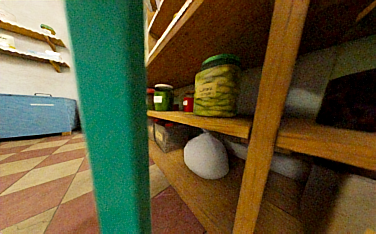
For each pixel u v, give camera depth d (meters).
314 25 0.201
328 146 0.078
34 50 1.005
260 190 0.128
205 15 0.185
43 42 1.034
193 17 0.190
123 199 0.051
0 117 0.750
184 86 0.789
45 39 1.005
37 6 0.978
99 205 0.050
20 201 0.316
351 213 0.124
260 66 0.394
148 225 0.076
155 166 0.522
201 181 0.320
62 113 0.963
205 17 0.189
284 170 0.363
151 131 0.706
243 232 0.151
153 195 0.349
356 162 0.070
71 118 1.066
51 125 0.927
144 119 0.060
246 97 0.444
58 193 0.348
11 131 0.790
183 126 0.560
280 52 0.103
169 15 0.623
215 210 0.229
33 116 0.851
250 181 0.137
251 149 0.132
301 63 0.310
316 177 0.192
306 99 0.308
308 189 0.215
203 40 0.253
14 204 0.306
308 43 0.255
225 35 0.234
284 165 0.361
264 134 0.120
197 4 0.170
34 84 1.037
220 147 0.343
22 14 0.932
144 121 0.060
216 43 0.264
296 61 0.318
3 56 0.902
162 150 0.529
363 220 0.118
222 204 0.244
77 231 0.244
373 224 0.113
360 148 0.068
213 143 0.344
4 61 0.908
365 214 0.116
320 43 0.254
